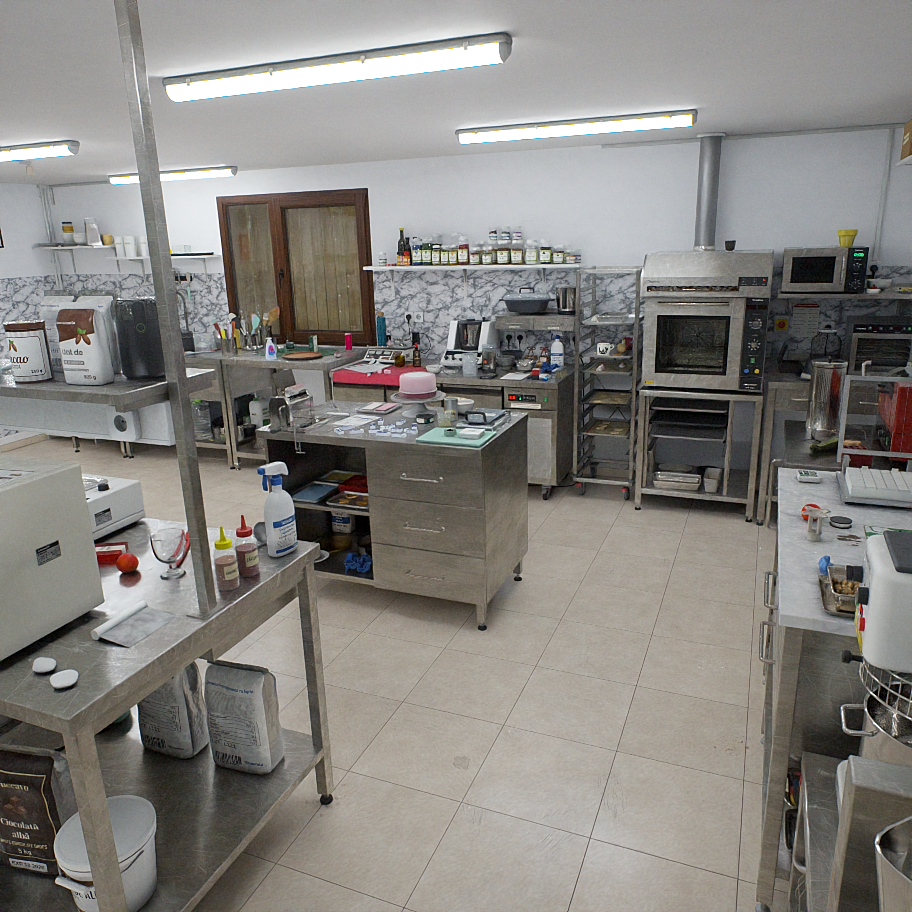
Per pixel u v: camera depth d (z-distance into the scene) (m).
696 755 2.594
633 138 4.653
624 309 5.184
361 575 3.637
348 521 4.140
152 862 1.827
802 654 1.780
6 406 1.863
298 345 6.292
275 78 2.388
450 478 3.246
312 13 1.867
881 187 4.418
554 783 2.483
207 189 6.219
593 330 5.178
